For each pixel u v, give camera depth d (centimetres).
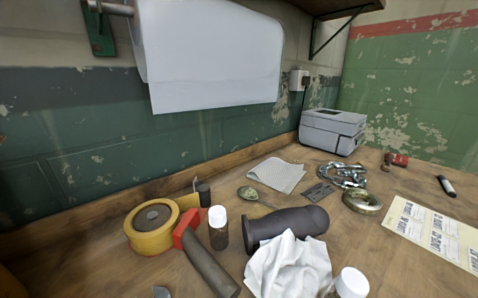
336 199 42.1
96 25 25.6
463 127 69.5
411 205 38.9
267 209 39.2
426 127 79.5
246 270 24.2
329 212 37.9
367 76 94.0
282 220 28.8
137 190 37.6
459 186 45.7
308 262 26.6
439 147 77.3
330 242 30.6
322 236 31.9
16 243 25.5
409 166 57.7
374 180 49.8
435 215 35.5
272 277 20.7
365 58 92.3
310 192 44.0
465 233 30.7
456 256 26.4
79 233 31.6
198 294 22.8
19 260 25.8
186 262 27.2
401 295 21.9
